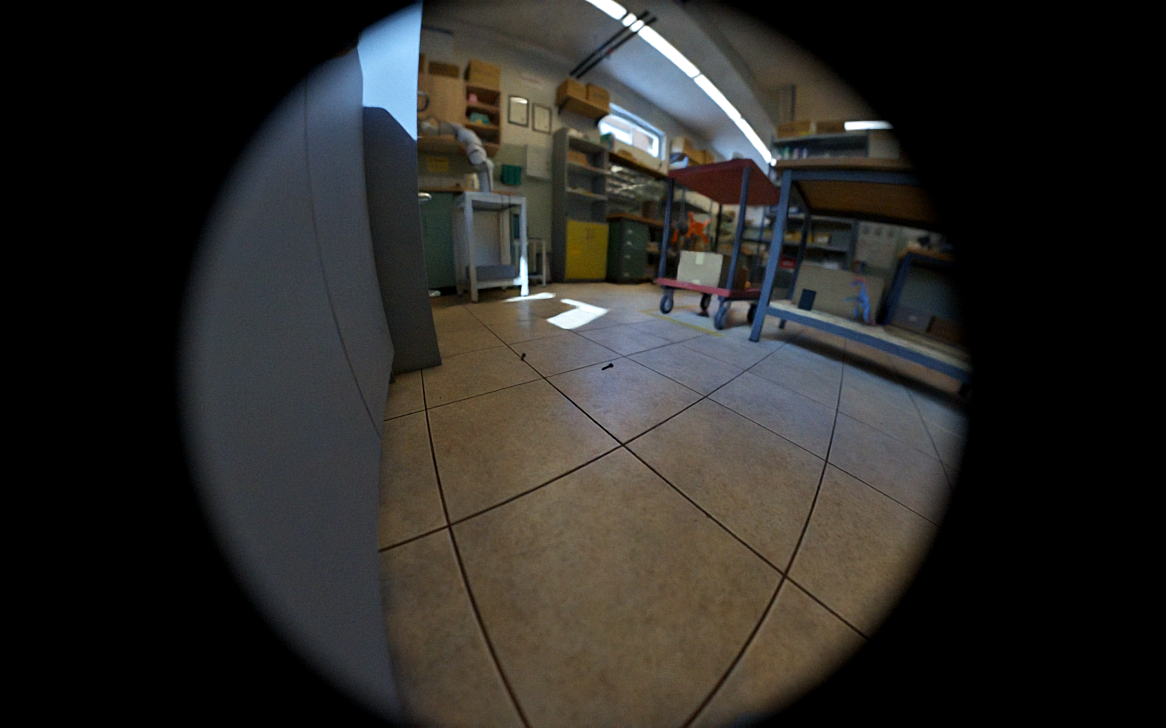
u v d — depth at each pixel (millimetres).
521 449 398
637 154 2924
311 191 147
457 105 1468
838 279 818
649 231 3563
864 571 169
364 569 122
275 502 71
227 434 54
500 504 301
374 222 449
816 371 740
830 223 1785
